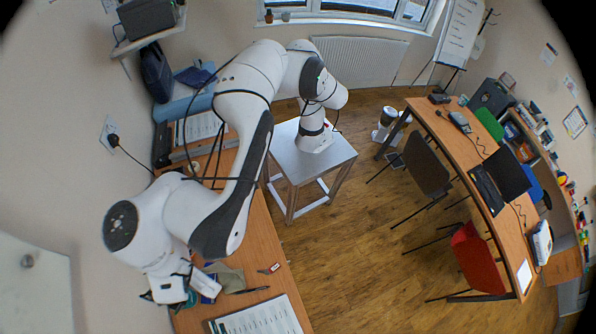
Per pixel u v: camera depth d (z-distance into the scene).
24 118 0.179
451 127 1.072
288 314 0.596
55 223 0.257
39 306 0.122
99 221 0.413
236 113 0.284
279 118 2.021
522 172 0.663
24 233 0.169
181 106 0.971
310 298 1.266
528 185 0.634
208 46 1.355
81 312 0.246
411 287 1.277
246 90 0.282
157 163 0.817
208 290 0.340
